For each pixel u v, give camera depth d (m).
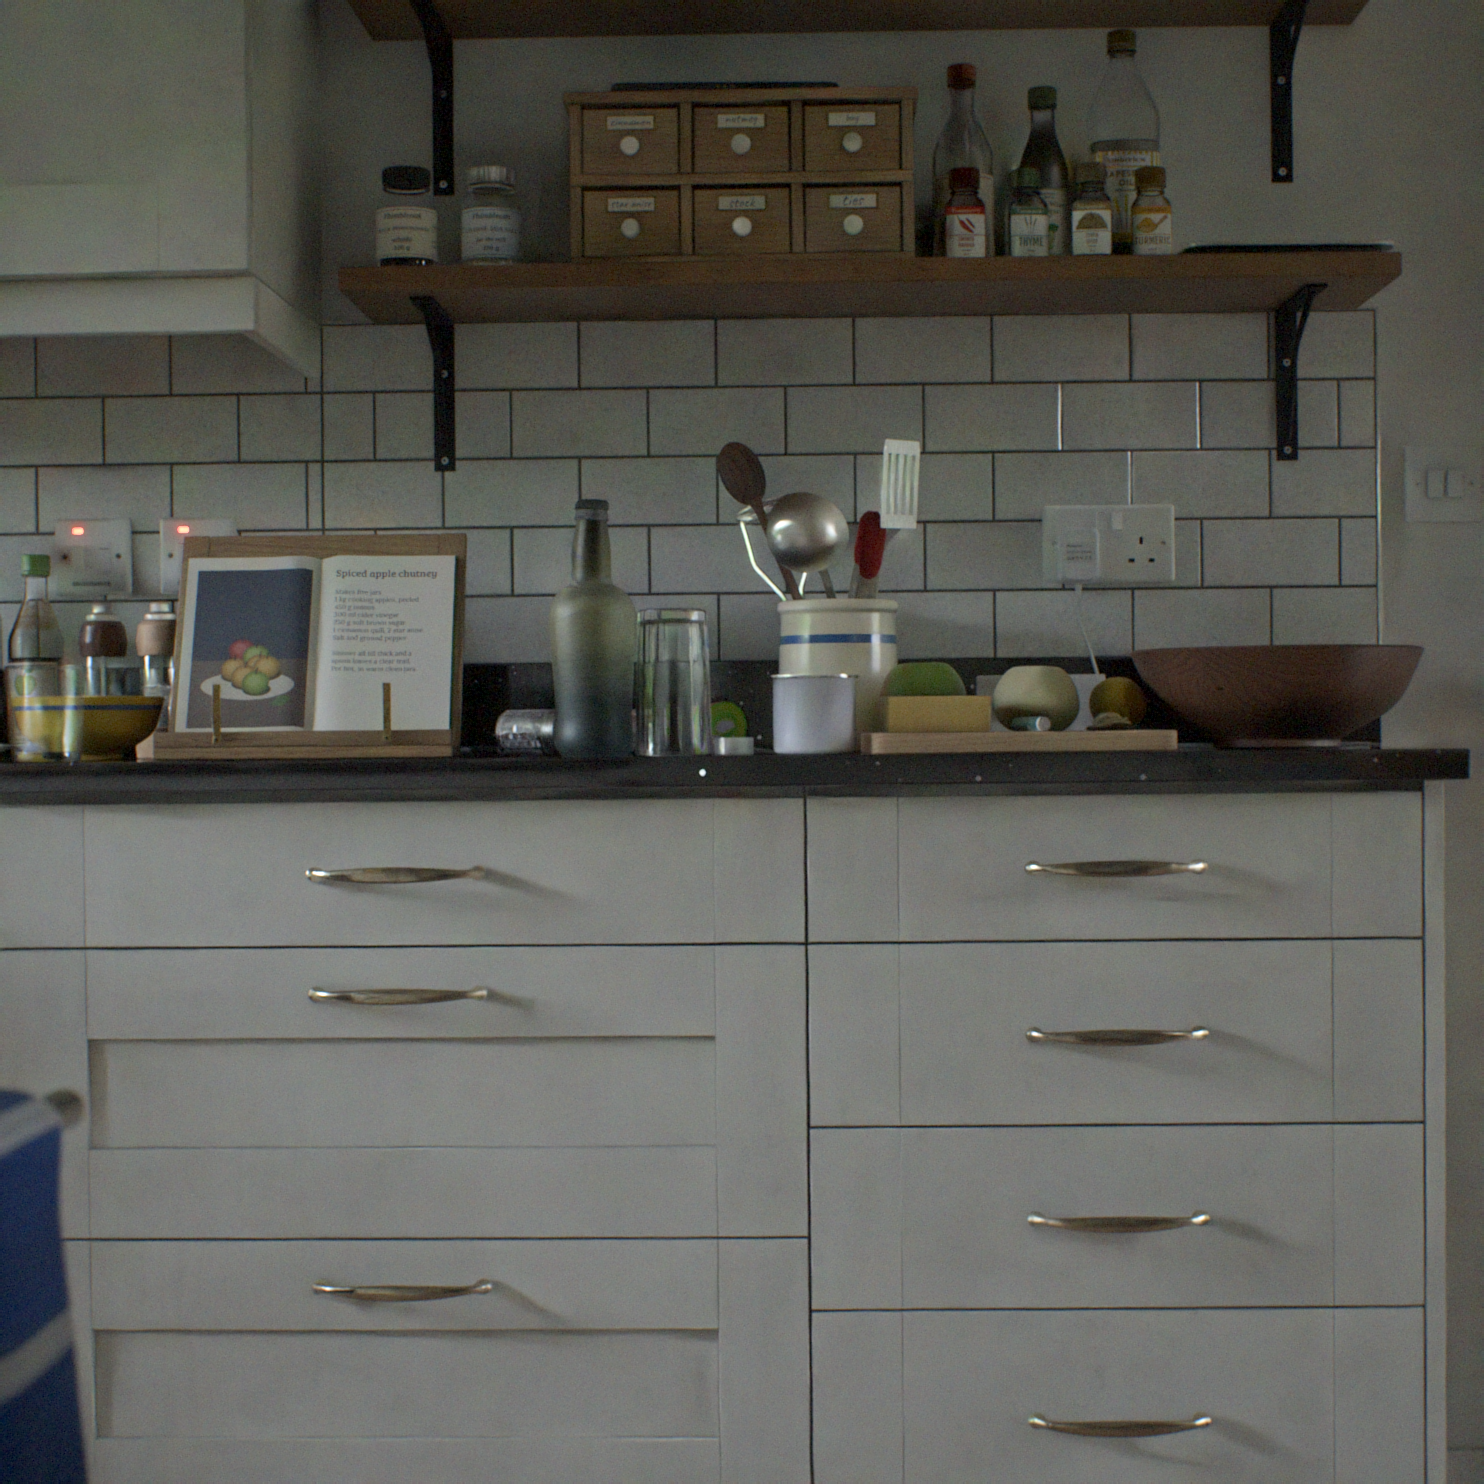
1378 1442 2.379
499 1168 2.399
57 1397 0.820
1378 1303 2.378
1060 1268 2.385
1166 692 2.494
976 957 2.384
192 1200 2.407
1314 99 2.728
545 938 2.395
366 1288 2.367
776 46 2.743
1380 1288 2.377
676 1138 2.401
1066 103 2.736
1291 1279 2.380
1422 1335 2.377
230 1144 2.413
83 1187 2.410
